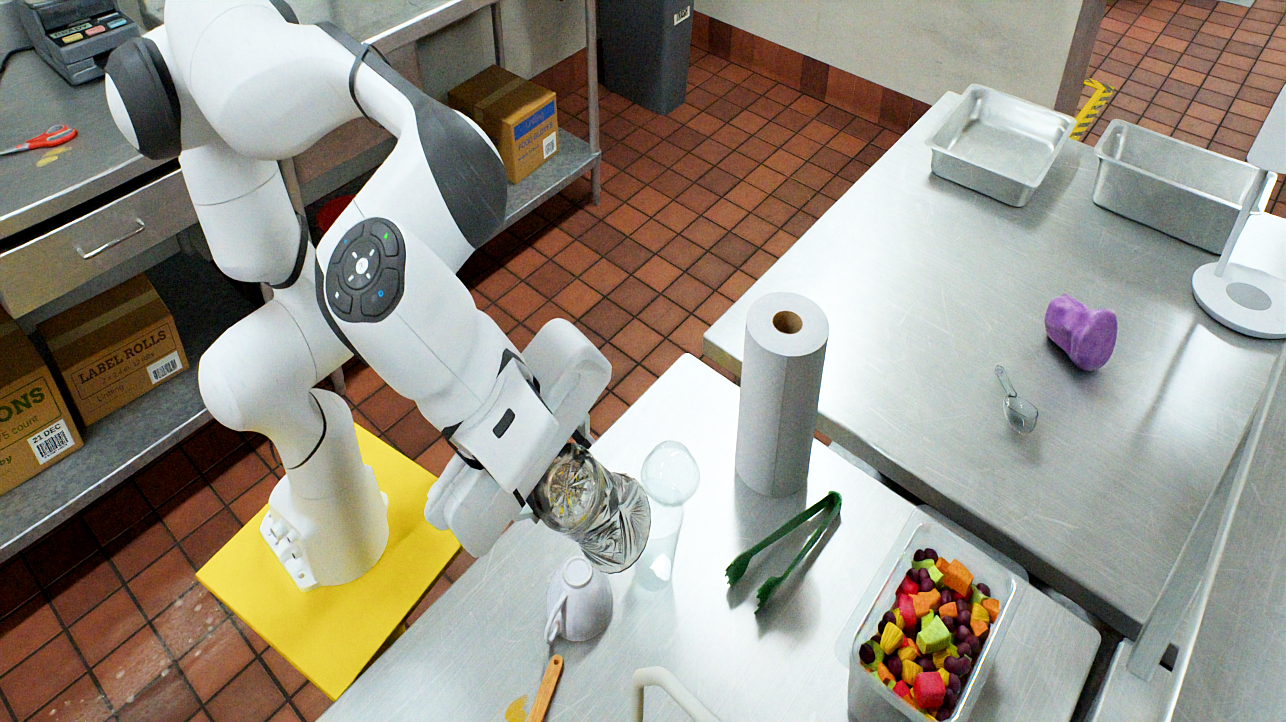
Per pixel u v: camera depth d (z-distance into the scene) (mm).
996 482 1338
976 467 1358
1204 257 1731
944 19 3637
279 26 780
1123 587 1210
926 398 1461
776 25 4224
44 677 2153
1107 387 1480
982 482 1338
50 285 1943
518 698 1096
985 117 2095
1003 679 1116
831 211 1843
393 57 2596
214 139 936
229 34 773
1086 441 1396
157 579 2343
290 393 1123
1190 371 1507
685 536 1266
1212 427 1417
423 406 681
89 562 2380
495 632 1159
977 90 2079
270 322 1109
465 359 655
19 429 2160
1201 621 654
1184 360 1526
